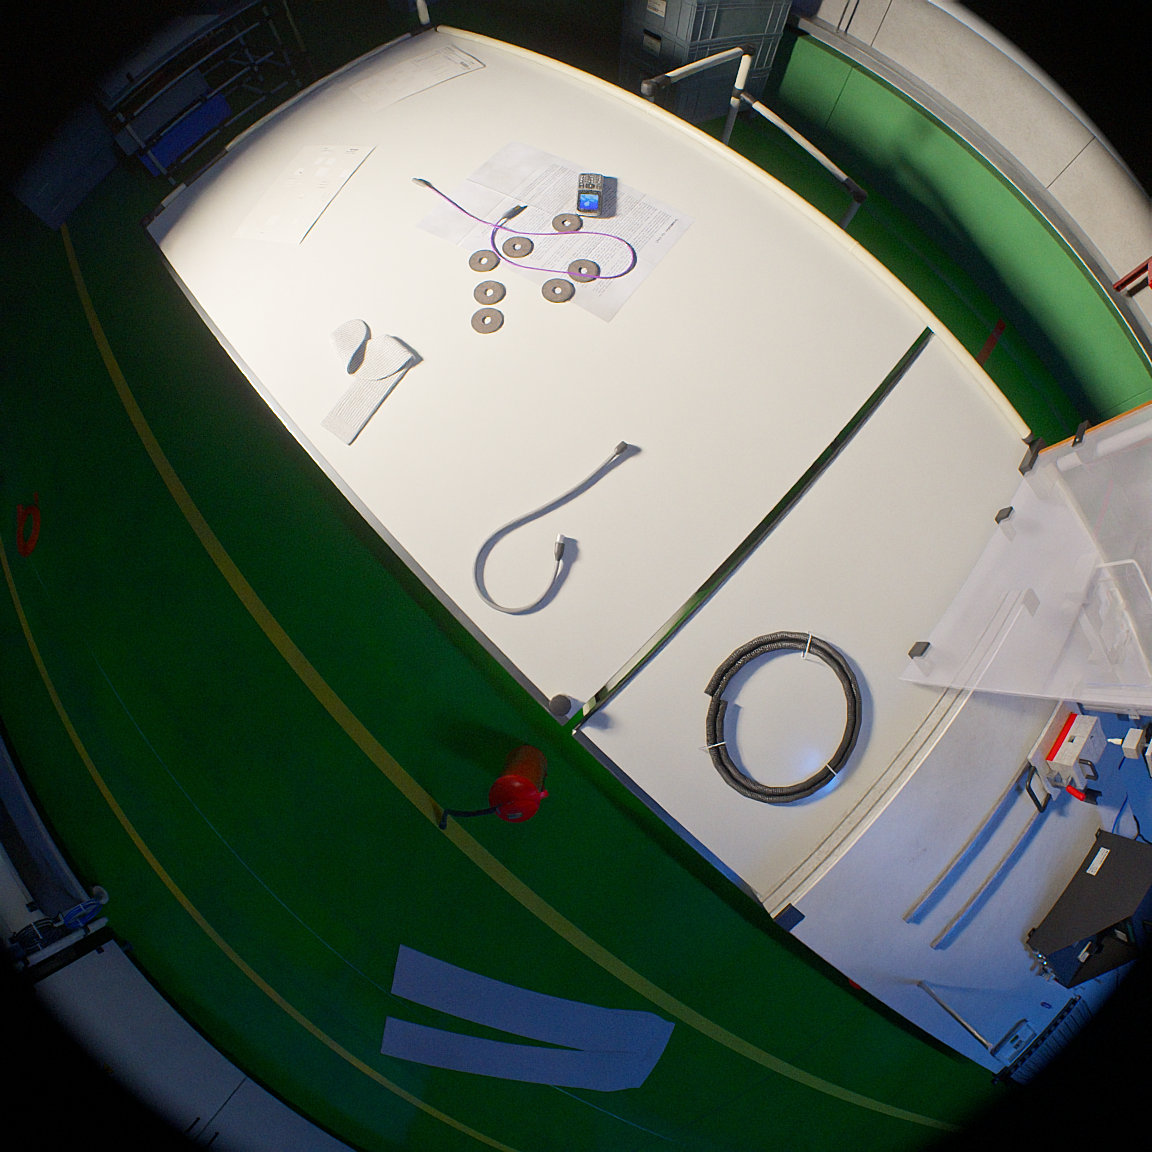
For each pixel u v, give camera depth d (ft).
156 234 2.832
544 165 2.800
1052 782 1.974
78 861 5.211
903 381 2.636
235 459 5.860
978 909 2.045
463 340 2.658
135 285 6.252
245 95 6.849
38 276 6.499
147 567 5.723
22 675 5.544
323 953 5.193
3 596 5.688
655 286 2.690
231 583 5.694
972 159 4.348
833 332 2.665
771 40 4.522
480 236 2.734
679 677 2.473
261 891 5.279
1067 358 5.472
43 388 6.099
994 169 4.296
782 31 4.327
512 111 2.875
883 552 2.531
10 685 5.520
